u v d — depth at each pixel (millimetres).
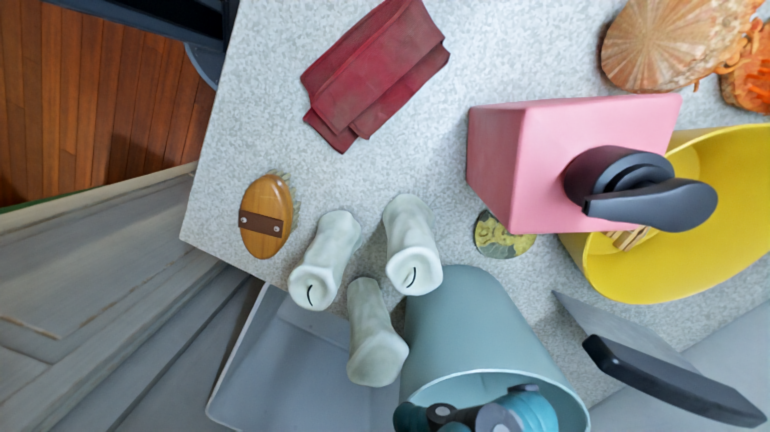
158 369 610
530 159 147
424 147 271
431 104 255
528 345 209
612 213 102
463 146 268
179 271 723
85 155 1306
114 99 1181
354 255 333
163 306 629
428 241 209
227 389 648
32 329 493
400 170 283
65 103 1208
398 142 272
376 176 288
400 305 358
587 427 198
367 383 242
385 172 286
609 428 377
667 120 133
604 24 219
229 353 760
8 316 489
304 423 679
